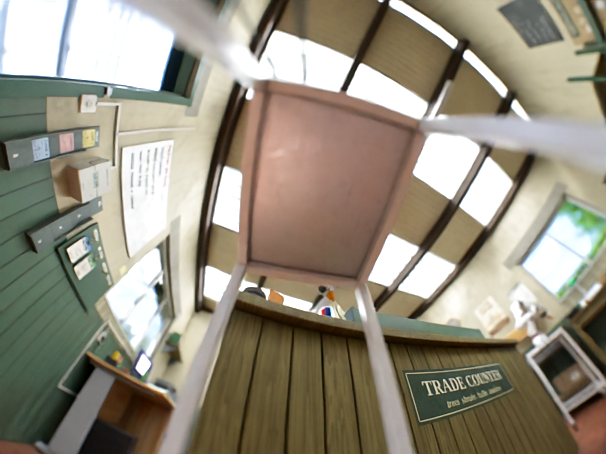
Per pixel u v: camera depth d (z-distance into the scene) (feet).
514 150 6.860
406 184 1.194
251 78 0.687
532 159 6.536
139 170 3.351
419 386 1.557
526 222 6.699
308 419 1.054
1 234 0.738
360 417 1.157
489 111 6.215
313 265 1.619
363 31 5.349
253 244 1.525
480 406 1.376
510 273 6.946
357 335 1.944
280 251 1.554
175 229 6.294
